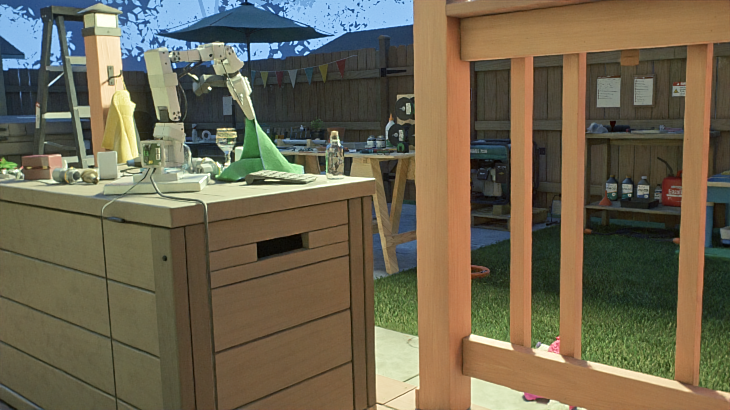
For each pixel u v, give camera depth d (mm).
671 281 4307
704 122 1242
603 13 1296
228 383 1263
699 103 1242
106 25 2452
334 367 1477
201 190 1356
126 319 1278
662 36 1232
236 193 1292
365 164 4747
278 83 9170
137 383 1280
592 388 1404
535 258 5101
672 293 4053
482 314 3704
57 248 1432
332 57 8575
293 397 1387
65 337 1459
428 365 1615
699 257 1280
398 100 4971
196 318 1196
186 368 1184
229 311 1252
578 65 1381
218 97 10171
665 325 3472
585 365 1418
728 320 3565
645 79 6107
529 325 1557
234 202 1226
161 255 1165
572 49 1344
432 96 1514
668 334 3372
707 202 5200
